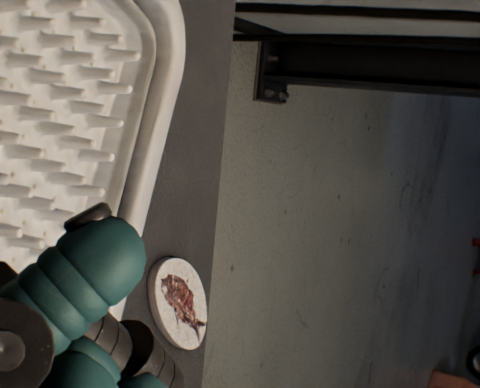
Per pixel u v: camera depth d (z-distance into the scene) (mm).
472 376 6429
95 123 711
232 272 2870
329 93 3439
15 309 134
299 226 3312
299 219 3305
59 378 147
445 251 5302
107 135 744
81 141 678
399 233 4434
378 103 3956
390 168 4200
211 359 2804
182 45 771
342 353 3877
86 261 137
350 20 2346
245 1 2180
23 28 629
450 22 2202
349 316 3906
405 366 4796
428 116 4684
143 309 904
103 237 138
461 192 5508
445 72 2726
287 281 3266
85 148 679
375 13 1636
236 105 2778
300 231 3325
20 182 655
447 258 5365
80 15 701
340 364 3870
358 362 4083
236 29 2716
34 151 624
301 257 3359
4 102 613
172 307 934
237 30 2726
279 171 3107
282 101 3015
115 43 698
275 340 3226
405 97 4297
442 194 5101
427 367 5224
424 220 4818
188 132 946
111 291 139
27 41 647
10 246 644
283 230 3188
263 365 3157
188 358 996
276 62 2944
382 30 2486
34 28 627
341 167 3631
